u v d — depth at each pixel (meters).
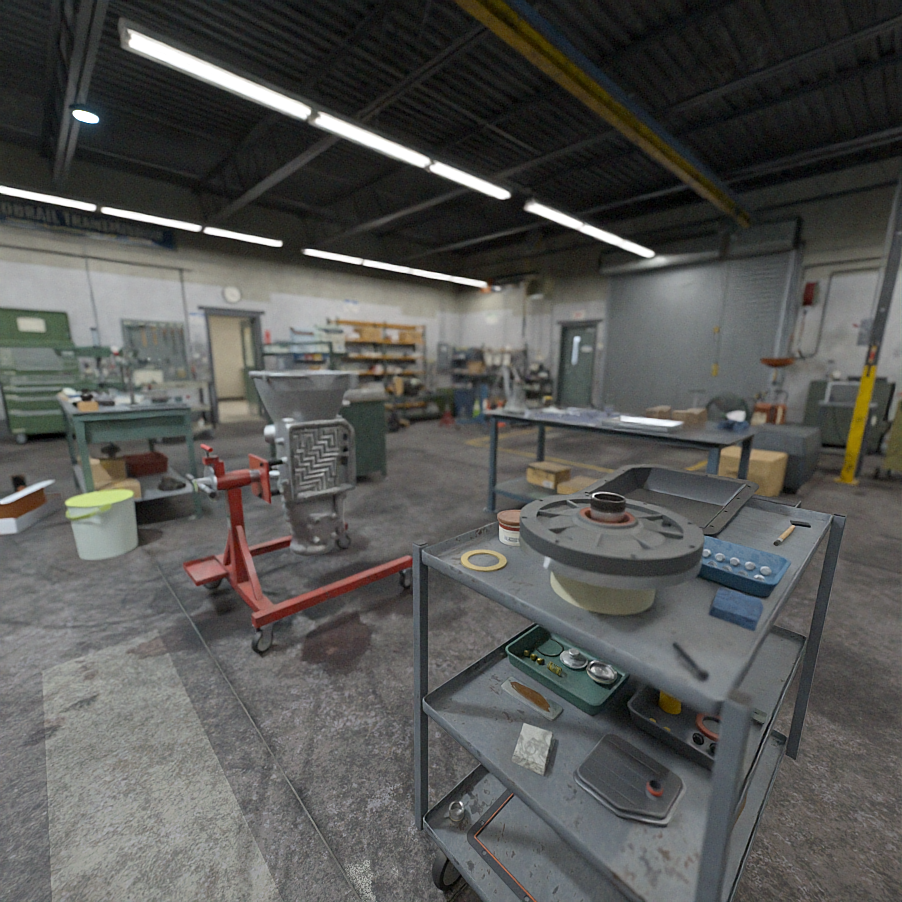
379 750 1.451
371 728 1.536
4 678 1.764
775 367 6.114
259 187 5.767
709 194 5.392
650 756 0.878
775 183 7.023
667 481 1.389
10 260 6.321
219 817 1.239
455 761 1.415
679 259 7.774
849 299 6.594
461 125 5.441
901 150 5.997
